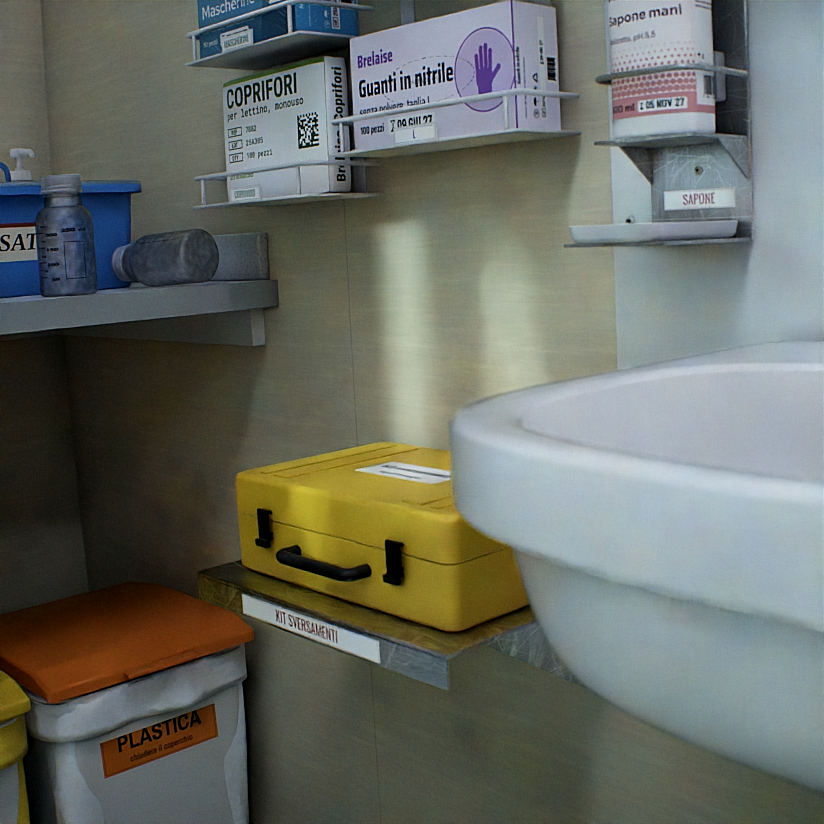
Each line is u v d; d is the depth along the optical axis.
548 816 1.164
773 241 0.886
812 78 0.841
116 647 1.385
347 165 1.182
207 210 1.474
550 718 1.143
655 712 0.492
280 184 1.241
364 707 1.370
